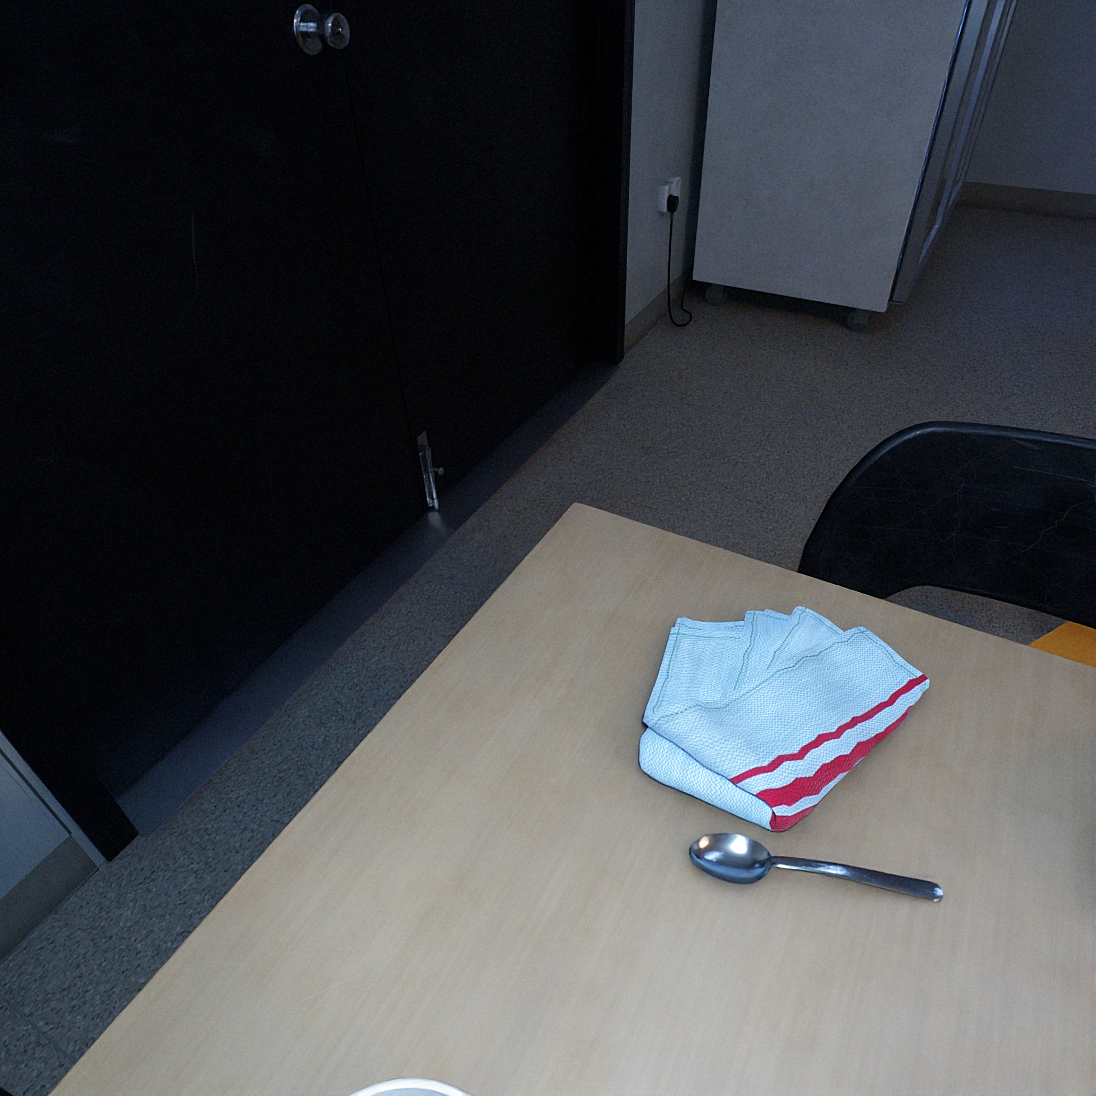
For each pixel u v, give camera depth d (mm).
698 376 2357
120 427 1110
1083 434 2044
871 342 2485
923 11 1945
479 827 456
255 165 1174
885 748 487
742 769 435
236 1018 383
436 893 427
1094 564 667
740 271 2566
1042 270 2873
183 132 1060
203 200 1116
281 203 1236
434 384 1749
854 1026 370
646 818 456
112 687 1232
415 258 1561
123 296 1056
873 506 714
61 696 1157
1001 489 673
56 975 1102
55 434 1031
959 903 412
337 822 461
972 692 517
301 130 1228
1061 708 505
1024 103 3140
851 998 380
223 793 1316
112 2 934
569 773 481
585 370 2401
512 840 449
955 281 2825
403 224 1500
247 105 1132
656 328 2619
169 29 1002
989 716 502
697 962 395
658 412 2206
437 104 1482
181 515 1249
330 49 1168
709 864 431
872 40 2031
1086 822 444
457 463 1936
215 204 1135
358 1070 364
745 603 588
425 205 1540
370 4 1272
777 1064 360
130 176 1015
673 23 2086
